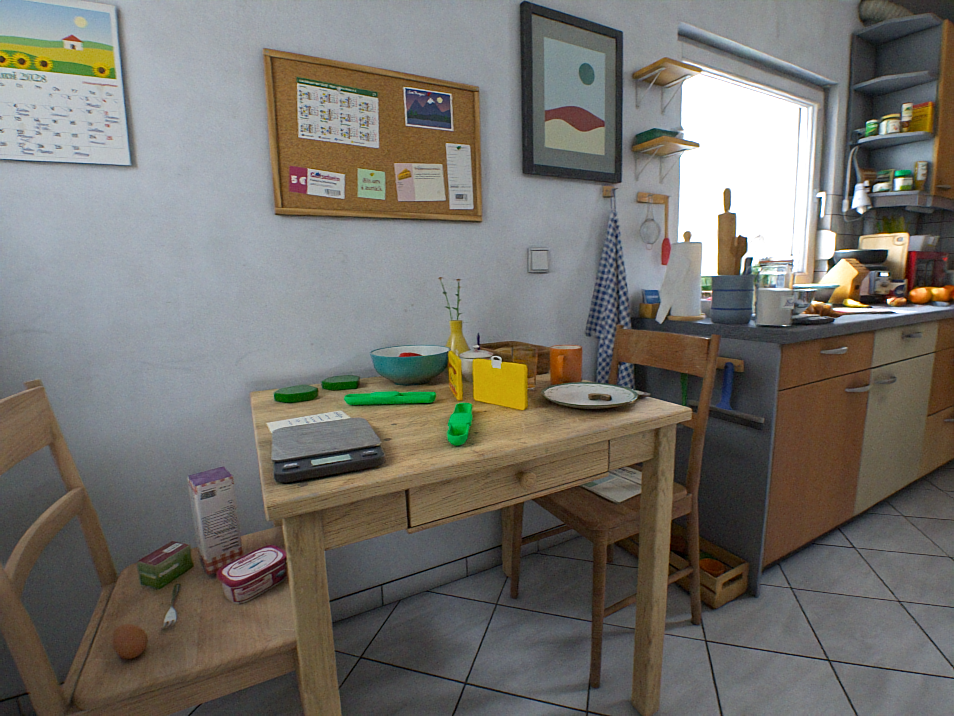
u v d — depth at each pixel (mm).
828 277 2212
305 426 807
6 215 927
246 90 1106
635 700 1063
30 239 951
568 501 1179
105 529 1080
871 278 2193
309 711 650
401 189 1306
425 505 710
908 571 1513
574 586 1521
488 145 1428
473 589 1520
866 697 1061
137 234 1041
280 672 749
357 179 1247
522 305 1561
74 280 996
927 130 2230
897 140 2300
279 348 1218
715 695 1094
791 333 1291
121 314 1046
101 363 1039
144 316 1067
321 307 1256
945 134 2276
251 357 1189
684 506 1231
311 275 1233
